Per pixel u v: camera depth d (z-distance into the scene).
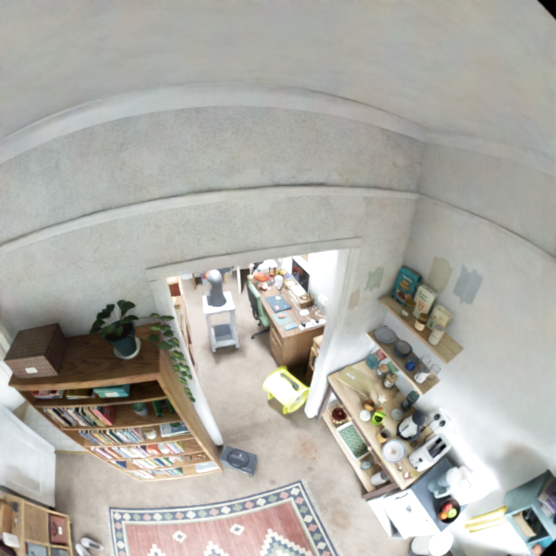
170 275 0.954
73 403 0.742
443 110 0.537
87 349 0.821
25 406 1.718
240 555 0.943
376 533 1.011
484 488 0.608
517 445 0.513
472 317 0.972
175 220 0.859
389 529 0.989
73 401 0.751
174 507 1.297
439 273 1.189
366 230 1.217
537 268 0.552
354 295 1.451
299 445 1.974
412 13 0.128
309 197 1.006
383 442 1.231
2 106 0.175
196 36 0.266
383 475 1.267
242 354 3.115
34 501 0.653
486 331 0.876
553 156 0.308
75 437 0.882
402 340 1.496
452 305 1.114
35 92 0.223
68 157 0.564
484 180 0.753
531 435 0.445
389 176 1.088
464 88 0.300
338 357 1.781
